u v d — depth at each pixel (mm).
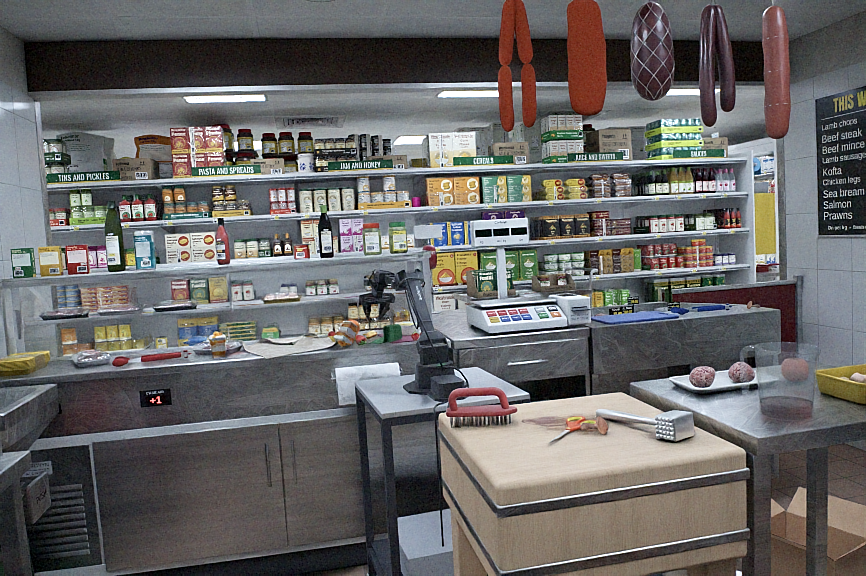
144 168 4773
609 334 2683
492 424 1472
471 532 1320
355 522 2516
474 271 4762
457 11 3030
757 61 3802
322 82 3317
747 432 1246
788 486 3096
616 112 6027
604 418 1459
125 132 5540
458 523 1544
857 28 3335
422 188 5547
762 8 3195
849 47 3396
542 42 3534
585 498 1148
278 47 3264
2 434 1805
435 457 2564
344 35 3290
